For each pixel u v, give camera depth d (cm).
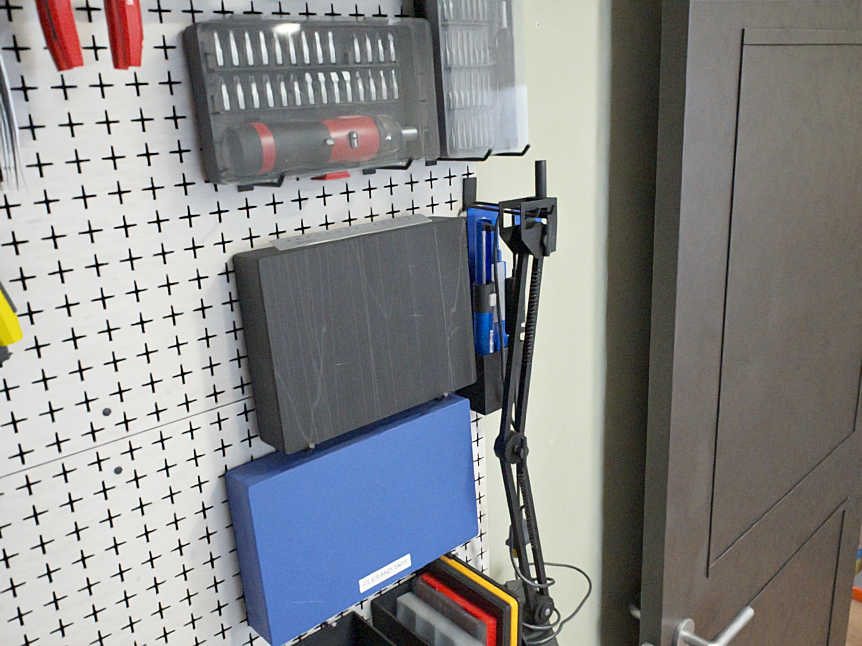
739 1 91.4
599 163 96.4
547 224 73.4
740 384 112.1
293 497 66.2
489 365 79.7
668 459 100.5
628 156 100.1
